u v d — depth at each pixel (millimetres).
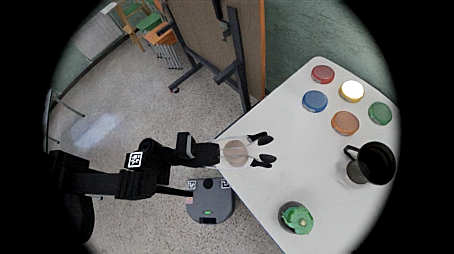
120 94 2116
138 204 1357
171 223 1218
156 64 2182
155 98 1877
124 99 2040
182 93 1794
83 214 298
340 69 625
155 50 2070
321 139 531
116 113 1964
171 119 1672
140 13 2706
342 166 477
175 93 1803
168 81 1948
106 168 1627
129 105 1957
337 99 574
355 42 540
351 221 405
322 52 714
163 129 1642
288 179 506
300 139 550
